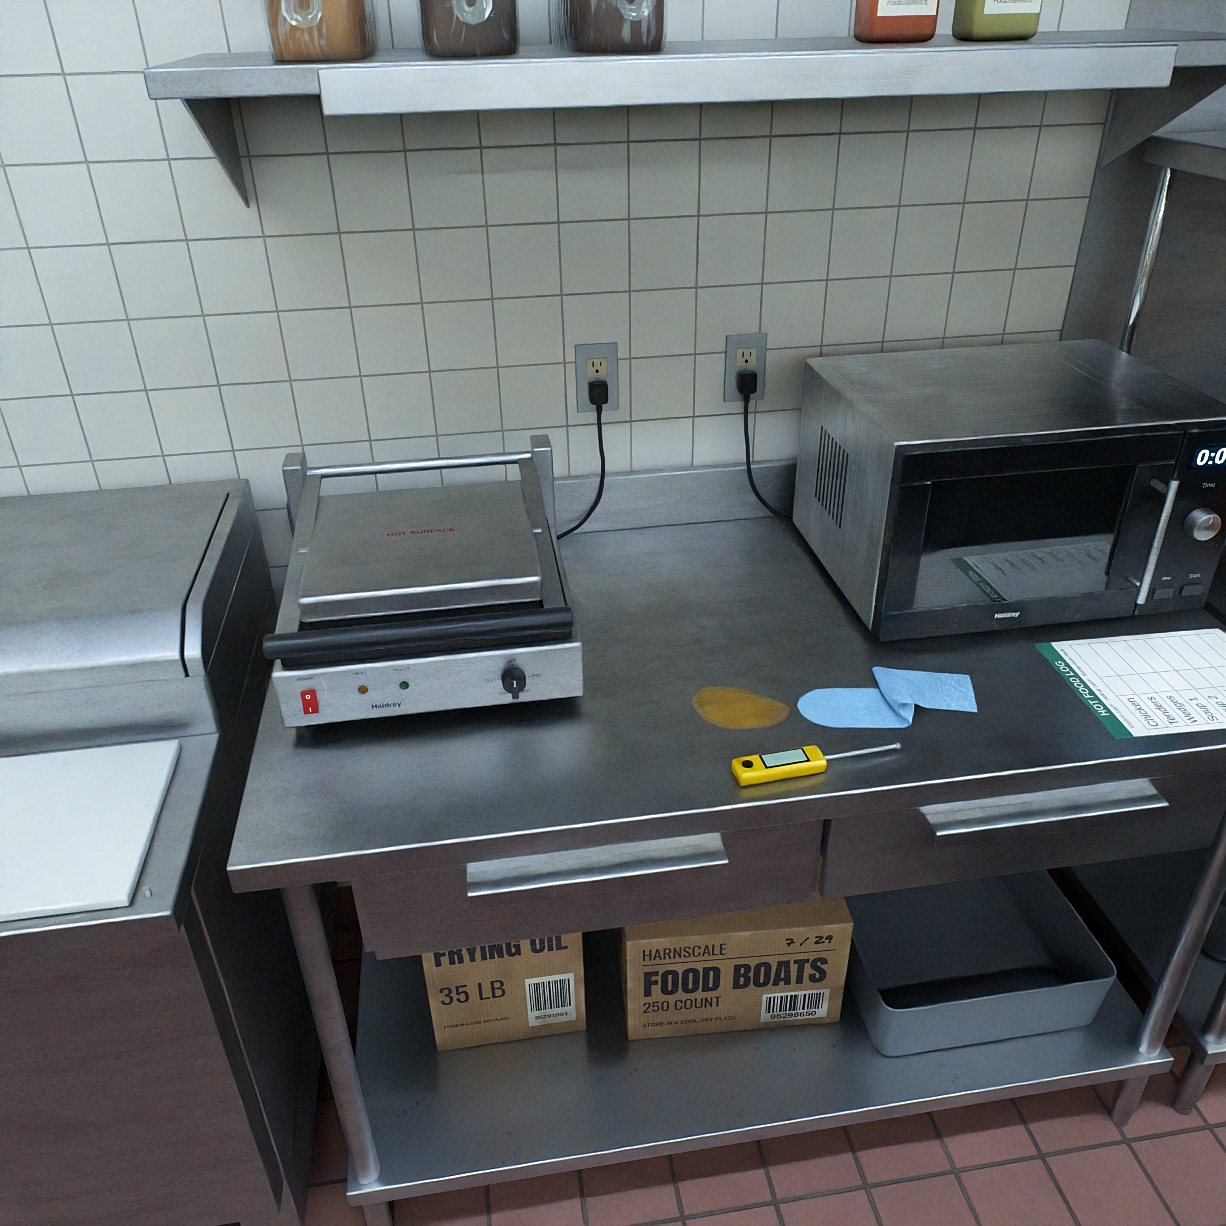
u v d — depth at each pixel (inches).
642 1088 64.29
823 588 62.67
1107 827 51.45
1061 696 52.74
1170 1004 63.07
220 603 54.52
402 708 50.52
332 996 51.41
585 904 48.41
